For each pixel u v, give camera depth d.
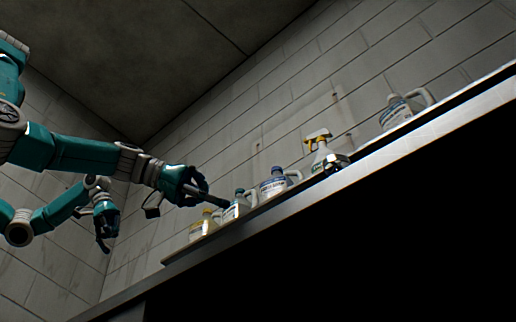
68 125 3.153
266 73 2.526
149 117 3.318
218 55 2.904
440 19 1.643
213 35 2.832
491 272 0.645
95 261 2.588
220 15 2.747
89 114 3.376
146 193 2.837
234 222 1.447
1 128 0.684
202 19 2.791
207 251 0.781
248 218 1.423
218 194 2.131
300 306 0.786
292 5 2.616
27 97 3.066
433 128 0.557
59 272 2.396
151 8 2.819
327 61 2.088
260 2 2.647
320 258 0.706
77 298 2.374
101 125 3.386
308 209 0.653
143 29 2.915
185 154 2.728
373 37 1.911
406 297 0.714
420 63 1.585
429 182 0.581
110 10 2.889
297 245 0.700
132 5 2.836
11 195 2.503
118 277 2.428
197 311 0.864
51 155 0.743
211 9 2.737
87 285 2.456
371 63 1.810
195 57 2.949
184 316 0.884
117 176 0.868
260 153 2.059
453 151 0.547
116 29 2.958
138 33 2.940
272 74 2.457
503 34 1.374
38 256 2.376
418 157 0.563
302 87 2.122
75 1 2.907
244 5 2.678
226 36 2.821
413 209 0.611
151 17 2.854
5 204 1.376
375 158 0.603
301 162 1.777
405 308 0.729
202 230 1.647
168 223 2.354
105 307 0.953
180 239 2.155
